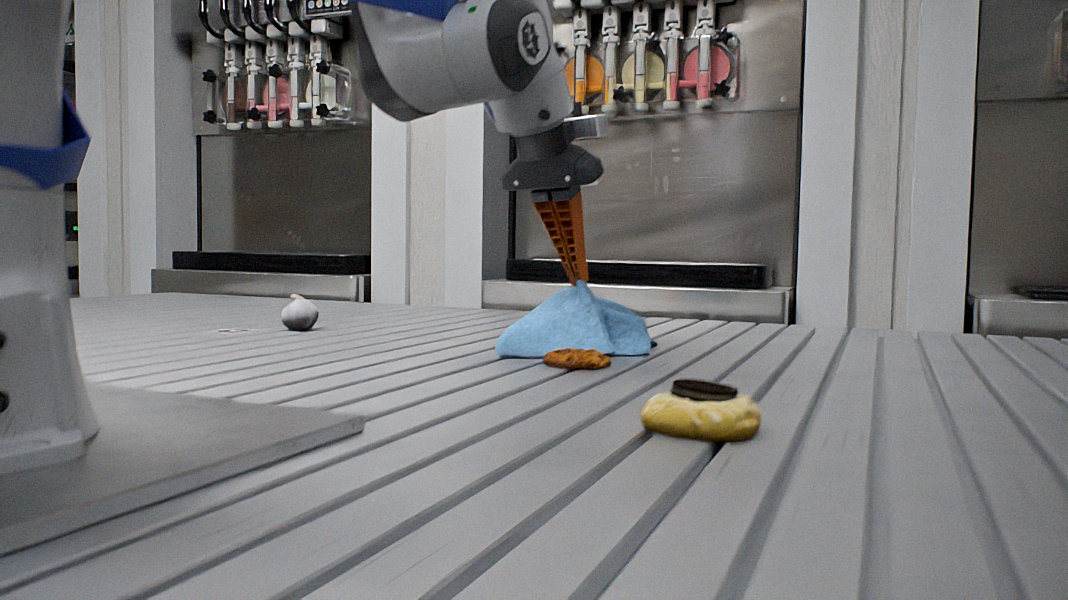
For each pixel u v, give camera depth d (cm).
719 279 150.4
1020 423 62.6
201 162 213.6
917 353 100.1
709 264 151.1
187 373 76.3
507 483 43.0
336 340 103.4
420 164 176.3
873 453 55.4
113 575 30.4
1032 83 140.9
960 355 98.9
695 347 102.4
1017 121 144.2
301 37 190.9
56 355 43.1
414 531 35.6
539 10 79.1
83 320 122.9
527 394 68.5
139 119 203.3
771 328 128.3
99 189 209.6
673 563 32.5
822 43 143.2
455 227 171.9
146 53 201.4
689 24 162.3
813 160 144.7
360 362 85.0
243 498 40.7
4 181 42.1
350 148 196.3
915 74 139.6
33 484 37.8
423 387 71.0
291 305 113.0
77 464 41.2
